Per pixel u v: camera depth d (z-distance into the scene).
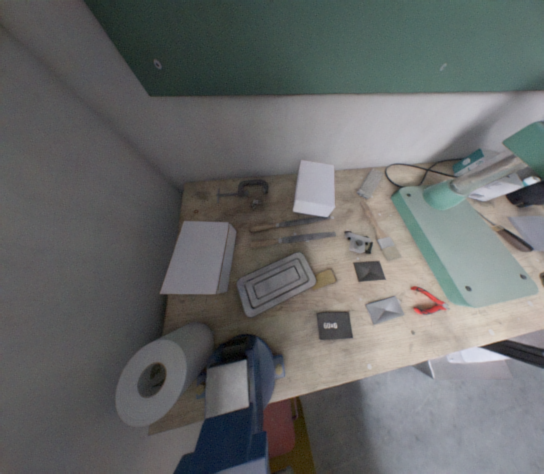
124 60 0.218
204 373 0.273
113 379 0.242
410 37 0.226
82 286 0.219
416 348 0.316
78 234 0.222
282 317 0.326
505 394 0.966
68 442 0.185
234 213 0.430
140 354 0.211
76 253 0.217
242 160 0.428
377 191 0.498
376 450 0.830
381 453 0.826
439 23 0.217
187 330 0.264
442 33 0.227
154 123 0.302
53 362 0.182
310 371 0.290
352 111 0.345
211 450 0.164
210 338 0.291
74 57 0.209
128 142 0.329
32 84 0.196
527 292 0.341
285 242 0.389
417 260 0.401
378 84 0.278
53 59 0.207
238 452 0.160
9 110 0.174
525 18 0.226
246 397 0.200
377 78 0.269
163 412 0.189
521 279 0.354
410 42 0.231
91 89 0.241
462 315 0.349
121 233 0.287
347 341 0.314
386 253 0.394
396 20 0.207
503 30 0.235
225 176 0.478
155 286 0.351
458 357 0.640
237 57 0.216
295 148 0.418
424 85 0.293
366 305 0.342
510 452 0.856
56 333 0.188
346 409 0.893
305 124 0.356
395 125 0.399
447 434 0.873
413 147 0.491
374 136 0.423
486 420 0.908
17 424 0.153
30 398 0.163
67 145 0.223
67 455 0.183
